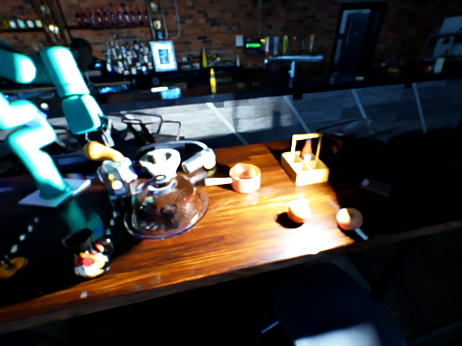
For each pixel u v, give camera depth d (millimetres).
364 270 1310
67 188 1019
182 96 2061
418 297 1382
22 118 855
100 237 776
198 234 767
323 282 872
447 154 2951
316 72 5463
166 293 628
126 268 662
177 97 2033
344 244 701
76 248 567
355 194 918
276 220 808
